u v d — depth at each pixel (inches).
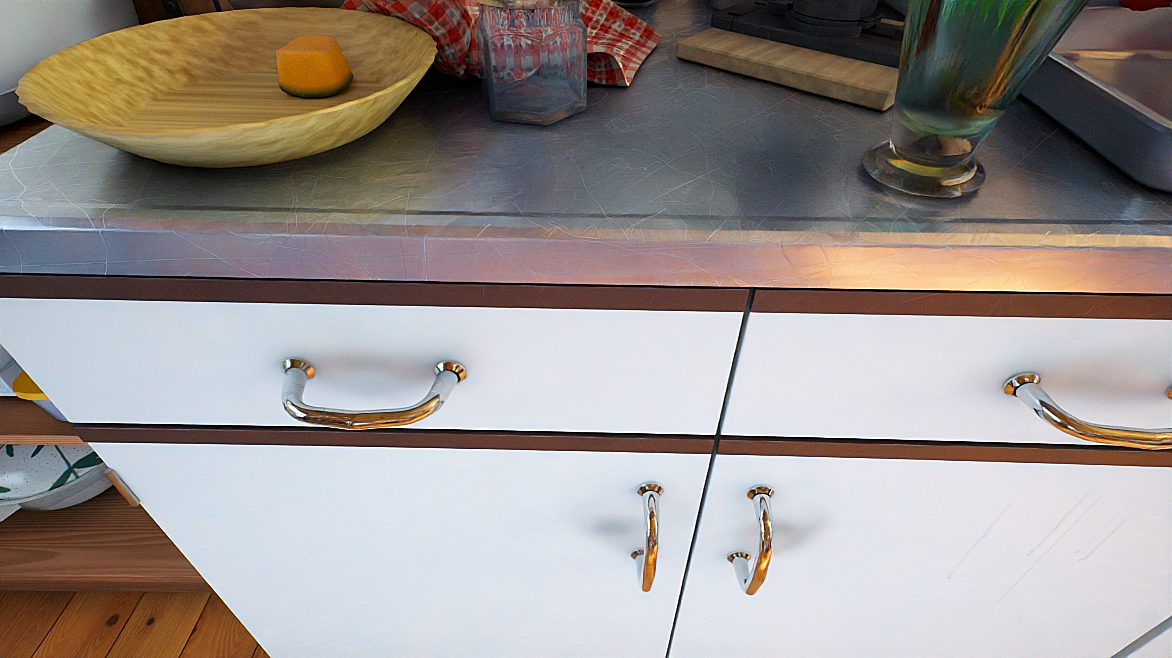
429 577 22.10
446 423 16.34
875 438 16.32
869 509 18.53
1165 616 22.44
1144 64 19.67
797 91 18.37
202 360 14.95
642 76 19.33
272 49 18.85
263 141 13.03
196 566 21.87
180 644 36.40
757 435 16.36
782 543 19.96
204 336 14.42
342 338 14.36
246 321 14.07
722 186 13.88
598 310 13.60
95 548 37.19
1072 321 13.49
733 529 19.48
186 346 14.65
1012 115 16.95
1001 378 14.70
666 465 17.34
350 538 20.40
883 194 13.61
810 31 19.34
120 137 12.36
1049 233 12.25
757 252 12.38
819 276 12.75
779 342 14.11
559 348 14.40
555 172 14.36
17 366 28.11
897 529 19.22
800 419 15.88
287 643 26.23
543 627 24.68
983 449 16.42
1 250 12.83
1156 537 19.06
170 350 14.75
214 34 18.35
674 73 19.55
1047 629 23.47
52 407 27.45
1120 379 14.63
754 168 14.56
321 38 17.11
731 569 21.19
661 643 25.42
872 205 13.24
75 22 22.60
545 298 13.35
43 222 12.50
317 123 13.21
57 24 21.88
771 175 14.29
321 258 12.75
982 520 18.74
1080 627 23.26
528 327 13.99
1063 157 14.99
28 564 36.46
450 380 14.56
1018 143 15.59
